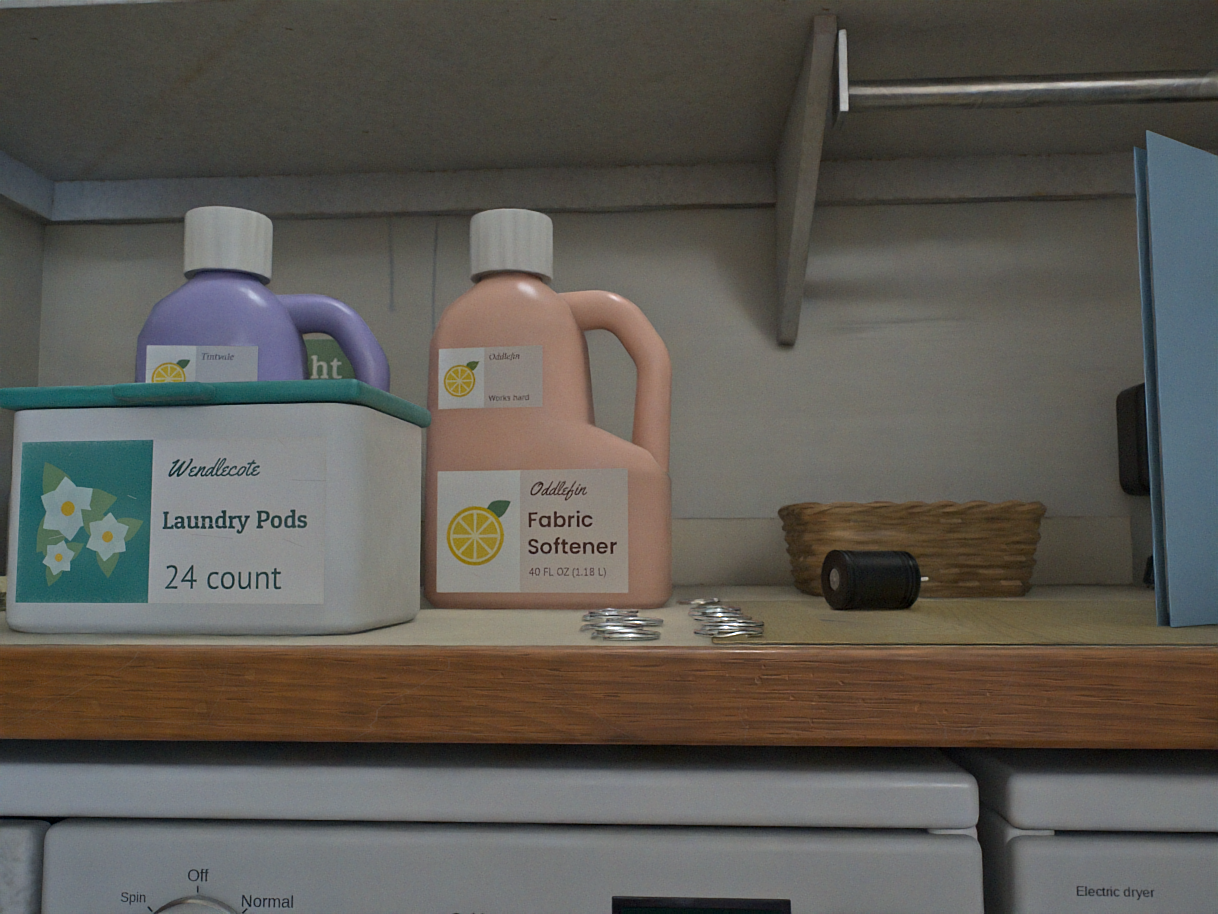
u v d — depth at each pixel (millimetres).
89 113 1034
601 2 827
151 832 435
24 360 1198
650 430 706
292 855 429
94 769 441
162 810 436
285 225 1220
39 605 494
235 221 716
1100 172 1143
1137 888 406
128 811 437
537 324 699
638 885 419
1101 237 1157
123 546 490
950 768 428
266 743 489
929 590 823
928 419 1152
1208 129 1083
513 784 427
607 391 1179
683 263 1185
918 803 416
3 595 681
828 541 829
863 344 1164
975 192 1150
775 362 1169
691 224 1188
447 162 1168
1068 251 1158
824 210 1180
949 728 396
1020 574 829
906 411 1155
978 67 942
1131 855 408
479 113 1037
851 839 417
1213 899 404
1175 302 510
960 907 410
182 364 686
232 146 1119
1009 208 1166
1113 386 1142
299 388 483
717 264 1183
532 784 427
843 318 1168
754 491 1158
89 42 889
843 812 418
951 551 821
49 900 434
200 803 435
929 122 1063
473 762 444
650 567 679
